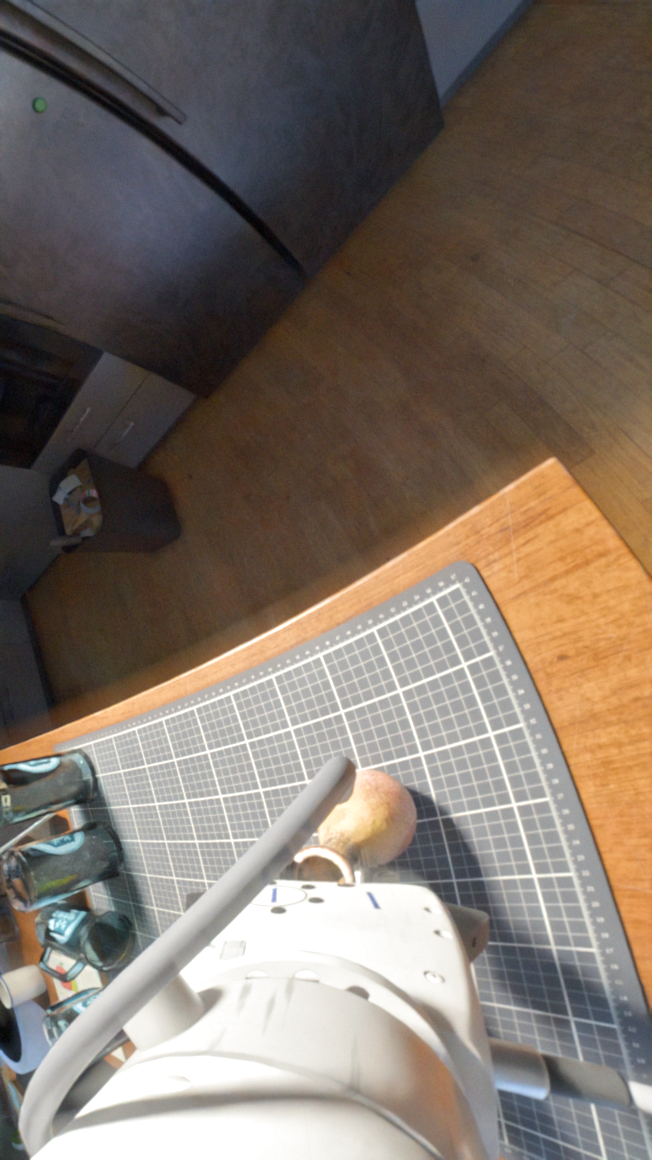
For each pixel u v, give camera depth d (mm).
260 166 485
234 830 314
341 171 451
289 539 1101
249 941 84
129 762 463
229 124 409
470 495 561
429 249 468
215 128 422
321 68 268
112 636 2009
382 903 80
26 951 739
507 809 113
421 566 175
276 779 280
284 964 58
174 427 1520
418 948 53
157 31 266
